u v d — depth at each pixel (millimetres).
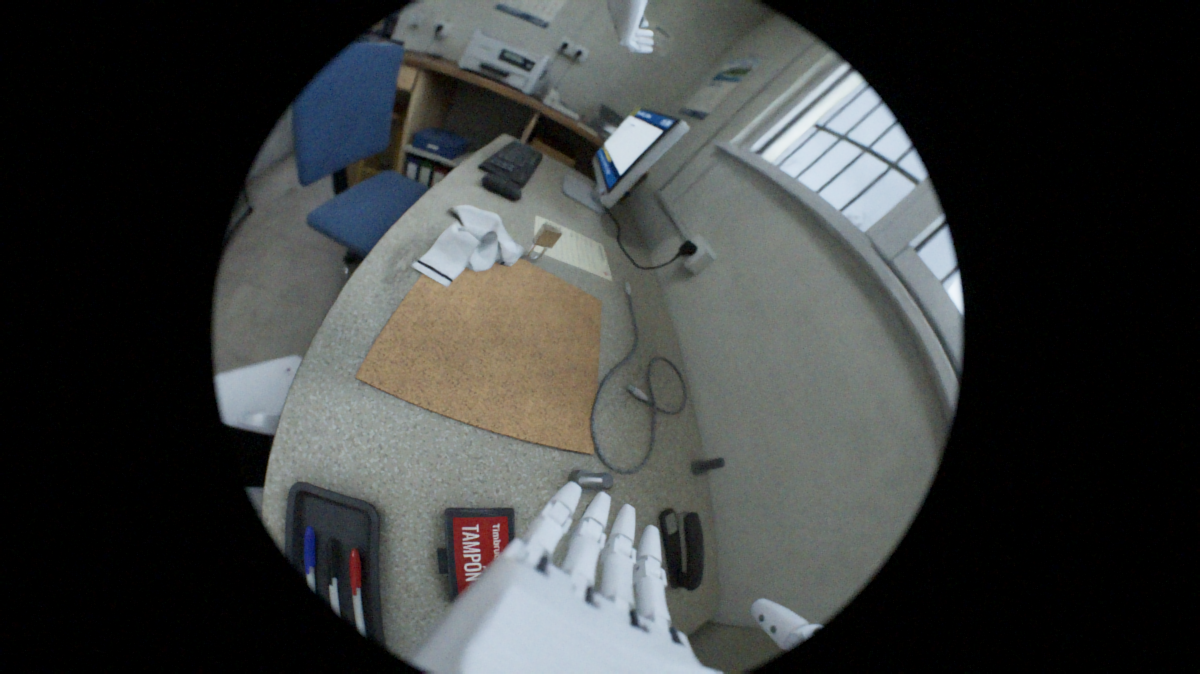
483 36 443
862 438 201
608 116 889
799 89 351
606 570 73
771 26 343
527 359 323
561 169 836
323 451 128
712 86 704
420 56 472
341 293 203
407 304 254
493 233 356
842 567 126
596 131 942
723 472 398
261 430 165
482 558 155
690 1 415
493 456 235
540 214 549
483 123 1044
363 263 237
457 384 249
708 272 590
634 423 379
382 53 239
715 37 582
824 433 261
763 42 413
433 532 155
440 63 495
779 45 345
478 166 500
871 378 214
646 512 297
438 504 174
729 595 248
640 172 518
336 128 305
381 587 91
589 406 341
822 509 210
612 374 399
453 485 194
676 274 698
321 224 415
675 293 682
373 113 395
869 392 212
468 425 237
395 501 151
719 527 349
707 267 597
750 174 509
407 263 282
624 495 296
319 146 285
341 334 188
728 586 262
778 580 200
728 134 601
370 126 425
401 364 219
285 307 519
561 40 666
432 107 760
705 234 629
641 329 534
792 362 351
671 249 748
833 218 279
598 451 306
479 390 262
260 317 418
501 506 208
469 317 301
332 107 241
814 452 264
